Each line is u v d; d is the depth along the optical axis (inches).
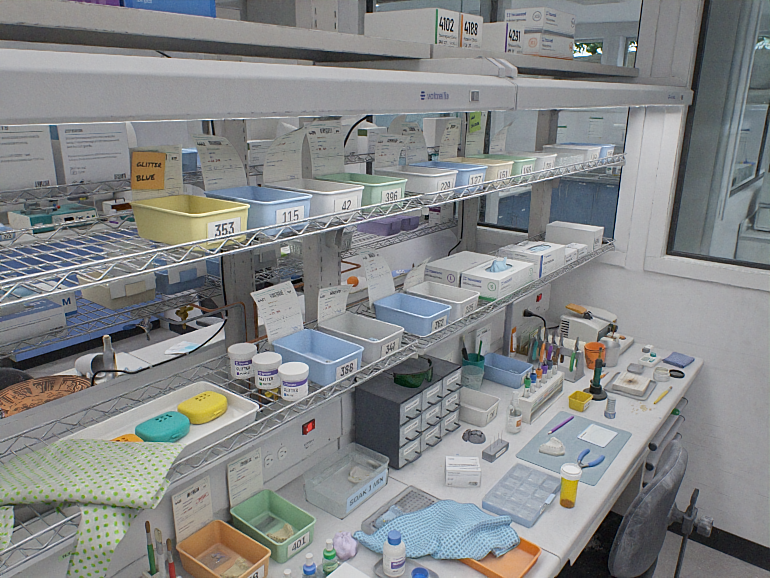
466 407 75.13
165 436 41.24
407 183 57.25
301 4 55.46
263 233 40.15
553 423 76.00
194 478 53.01
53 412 60.14
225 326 74.43
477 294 66.38
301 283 79.89
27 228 39.21
